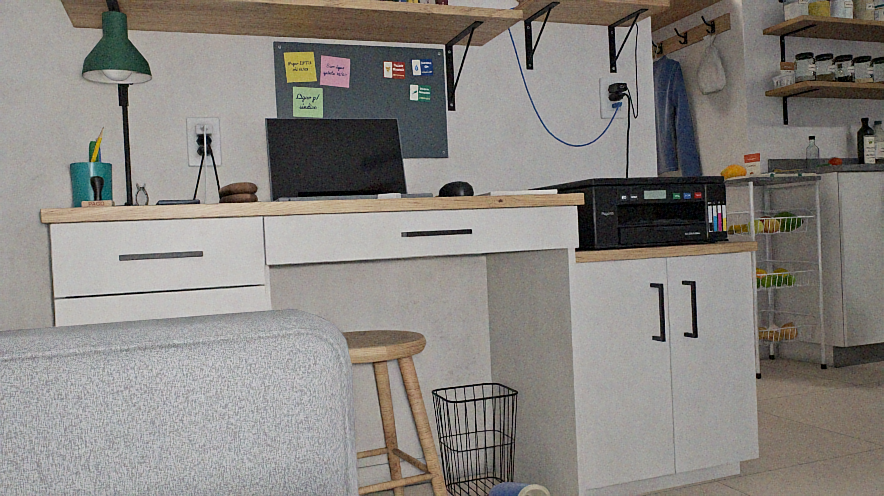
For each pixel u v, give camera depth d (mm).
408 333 1666
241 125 1811
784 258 3447
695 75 3802
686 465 1777
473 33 1893
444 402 1993
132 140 1726
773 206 3495
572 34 2129
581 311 1677
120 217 1262
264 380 668
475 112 2025
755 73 3492
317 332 696
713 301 1804
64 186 1676
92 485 615
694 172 3772
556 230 1565
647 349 1738
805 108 3598
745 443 1838
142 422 630
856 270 3160
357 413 1910
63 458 607
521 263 1820
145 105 1735
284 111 1836
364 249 1421
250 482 662
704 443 1795
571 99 2128
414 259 1964
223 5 1578
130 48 1432
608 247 1707
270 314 731
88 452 614
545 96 2099
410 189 1960
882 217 3213
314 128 1736
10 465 594
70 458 609
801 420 2400
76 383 616
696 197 1789
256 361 668
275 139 1701
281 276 1844
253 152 1821
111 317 1268
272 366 672
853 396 2685
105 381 624
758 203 3497
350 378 719
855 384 2876
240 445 659
